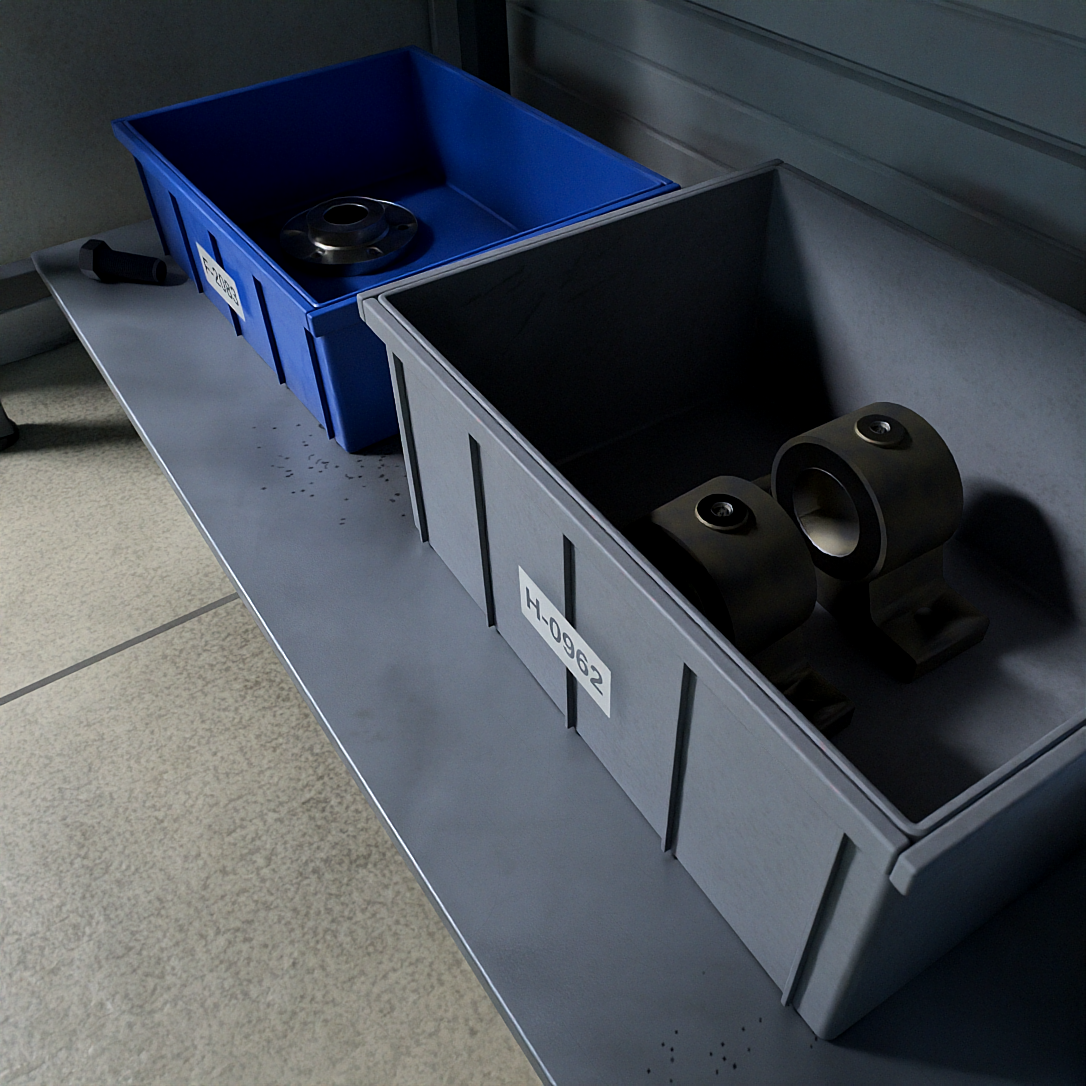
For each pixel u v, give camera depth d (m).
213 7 1.071
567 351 0.636
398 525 0.657
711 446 0.701
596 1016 0.430
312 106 0.943
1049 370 0.525
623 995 0.436
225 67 1.112
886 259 0.591
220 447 0.721
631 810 0.501
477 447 0.494
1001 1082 0.407
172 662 0.824
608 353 0.656
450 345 0.582
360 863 0.690
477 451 0.496
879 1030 0.423
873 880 0.331
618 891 0.471
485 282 0.569
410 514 0.664
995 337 0.547
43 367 1.142
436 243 0.925
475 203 0.982
